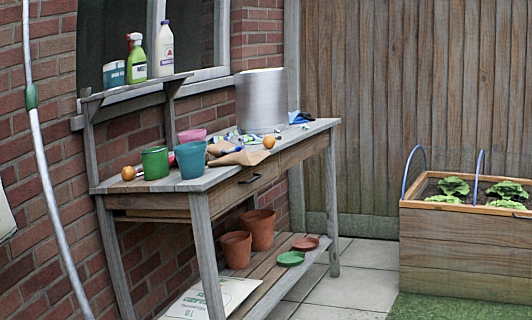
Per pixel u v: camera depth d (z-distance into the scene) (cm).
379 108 278.4
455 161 285.5
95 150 137.5
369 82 272.1
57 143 117.2
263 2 228.8
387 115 280.2
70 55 110.7
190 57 256.4
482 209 224.2
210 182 131.8
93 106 122.1
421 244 238.5
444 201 241.9
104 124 139.0
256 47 235.3
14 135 96.2
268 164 173.9
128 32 251.8
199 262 142.0
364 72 269.3
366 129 285.9
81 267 139.8
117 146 149.2
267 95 189.8
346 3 249.8
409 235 237.5
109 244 147.3
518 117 266.0
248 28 221.9
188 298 178.5
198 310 172.8
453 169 287.9
